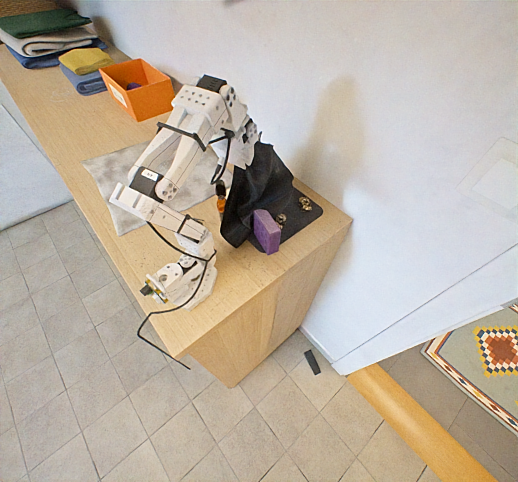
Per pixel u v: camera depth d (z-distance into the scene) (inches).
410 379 46.18
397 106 14.77
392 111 15.13
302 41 17.10
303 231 21.50
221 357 23.84
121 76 32.82
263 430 41.43
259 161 17.84
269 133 25.05
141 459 39.04
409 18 12.23
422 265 19.57
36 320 50.88
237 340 23.59
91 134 28.95
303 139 21.96
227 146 13.57
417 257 19.53
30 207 62.62
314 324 43.90
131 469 38.36
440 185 15.33
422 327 22.52
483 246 15.35
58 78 36.76
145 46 35.48
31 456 38.97
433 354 48.37
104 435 40.63
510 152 11.84
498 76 11.01
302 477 38.24
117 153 26.73
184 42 27.72
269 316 25.87
